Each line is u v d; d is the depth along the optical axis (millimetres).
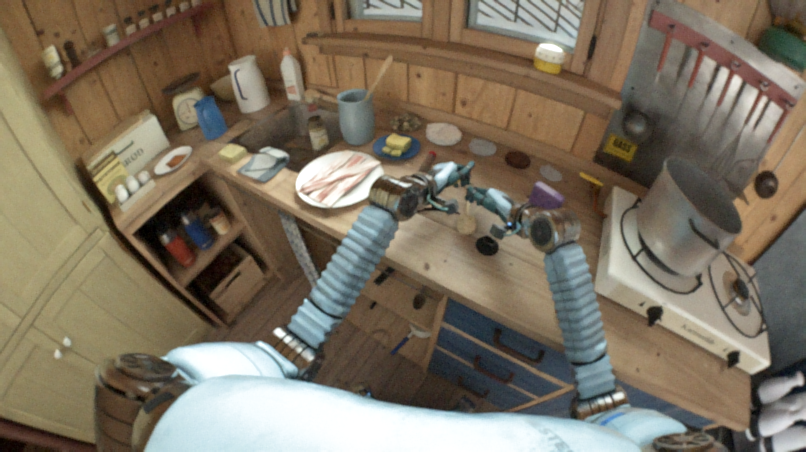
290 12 890
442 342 821
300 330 422
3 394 289
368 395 958
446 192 694
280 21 845
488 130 828
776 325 411
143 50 803
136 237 821
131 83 833
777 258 358
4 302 334
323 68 1022
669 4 300
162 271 911
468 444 104
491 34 628
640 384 374
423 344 1219
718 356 350
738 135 327
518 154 771
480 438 108
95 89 690
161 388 143
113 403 115
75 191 540
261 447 93
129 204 725
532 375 650
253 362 281
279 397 125
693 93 390
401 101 934
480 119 834
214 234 1200
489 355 705
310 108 832
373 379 1215
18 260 383
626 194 571
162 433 94
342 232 622
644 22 371
